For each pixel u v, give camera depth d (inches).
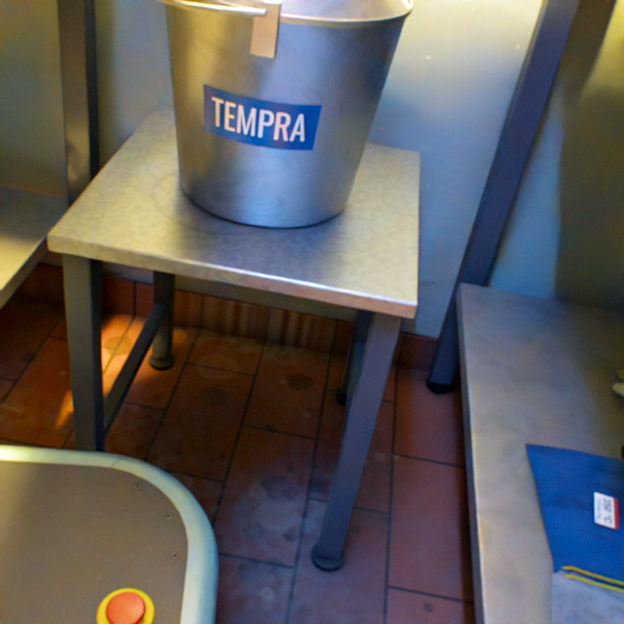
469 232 48.13
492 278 49.88
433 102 43.58
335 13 34.56
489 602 28.79
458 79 42.64
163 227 31.02
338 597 38.65
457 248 48.91
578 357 42.57
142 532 28.08
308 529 41.82
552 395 39.48
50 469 29.82
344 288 29.28
